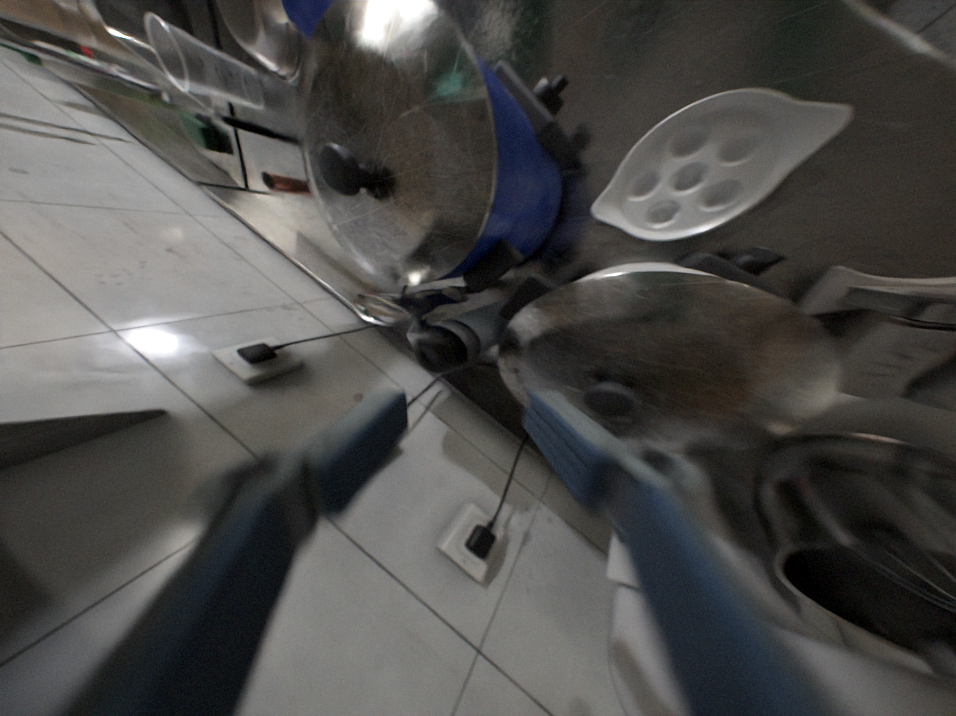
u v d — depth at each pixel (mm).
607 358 193
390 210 216
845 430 281
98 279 382
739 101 208
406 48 149
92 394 297
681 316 156
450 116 159
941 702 130
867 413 263
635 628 233
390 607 298
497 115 166
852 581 252
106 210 465
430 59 148
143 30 616
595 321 183
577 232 338
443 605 321
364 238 254
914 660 576
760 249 223
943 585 235
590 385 196
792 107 195
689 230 270
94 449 270
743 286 142
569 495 537
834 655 161
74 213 432
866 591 244
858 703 143
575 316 191
